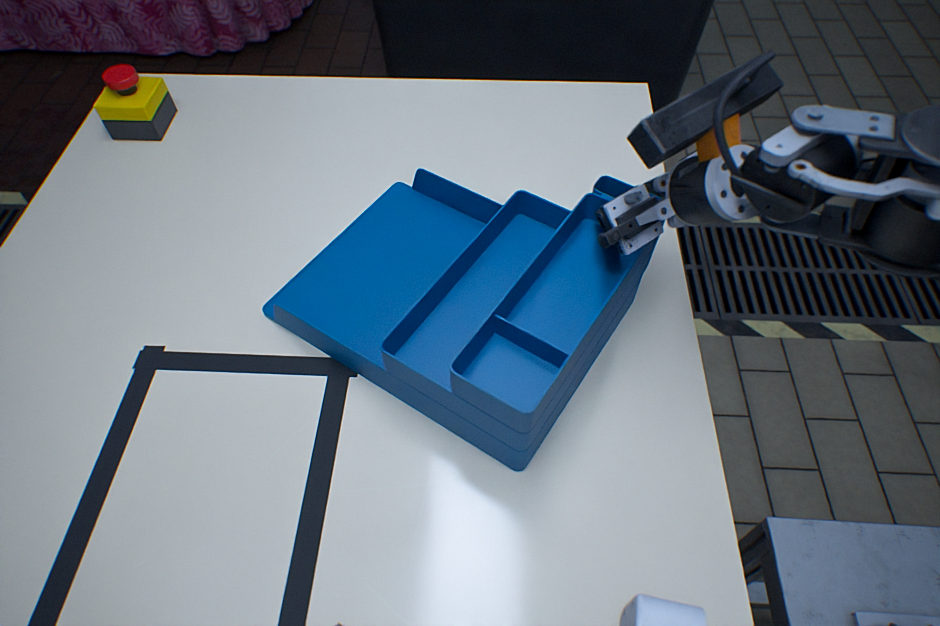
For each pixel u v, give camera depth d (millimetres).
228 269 695
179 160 805
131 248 716
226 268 696
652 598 428
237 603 491
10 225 1820
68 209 755
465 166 791
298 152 811
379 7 1719
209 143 824
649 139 433
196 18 2172
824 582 775
